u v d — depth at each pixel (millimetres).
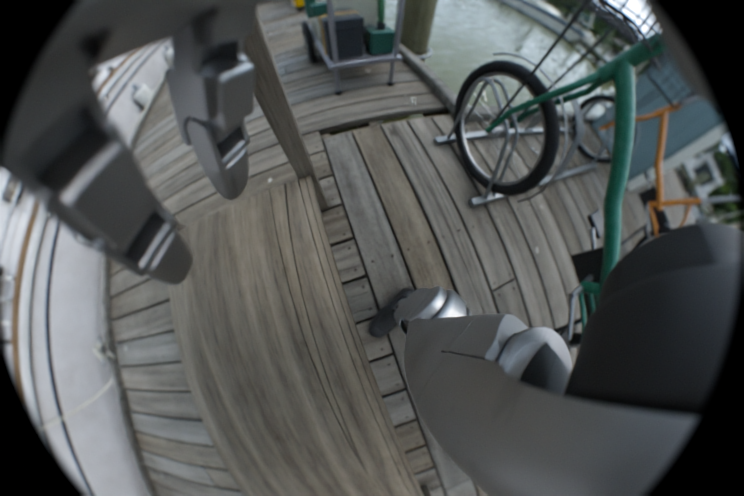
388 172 780
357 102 905
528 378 63
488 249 696
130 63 750
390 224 738
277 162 797
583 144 920
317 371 378
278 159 802
